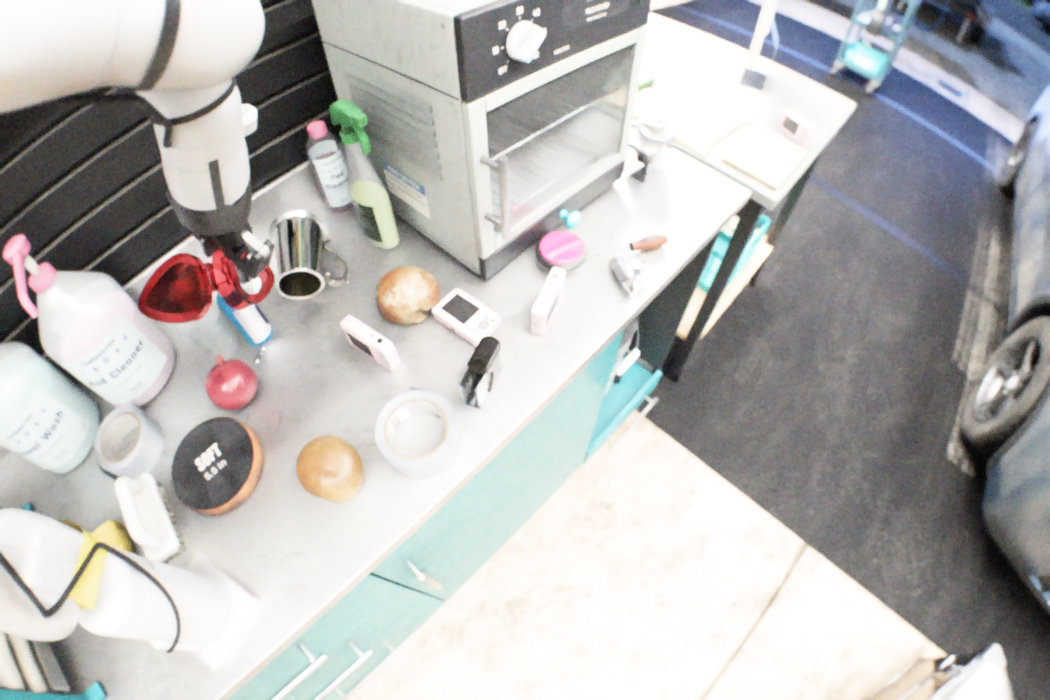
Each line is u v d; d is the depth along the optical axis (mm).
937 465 1495
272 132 760
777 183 983
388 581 709
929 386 1686
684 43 1415
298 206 886
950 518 1377
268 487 609
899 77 3412
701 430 1610
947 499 1418
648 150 878
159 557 510
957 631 1148
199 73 223
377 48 566
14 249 422
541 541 1417
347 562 559
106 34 147
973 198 2445
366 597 668
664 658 1216
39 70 121
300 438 651
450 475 627
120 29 154
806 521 1419
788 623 1247
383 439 606
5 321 526
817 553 1361
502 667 1211
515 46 499
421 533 674
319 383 700
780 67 1362
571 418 942
